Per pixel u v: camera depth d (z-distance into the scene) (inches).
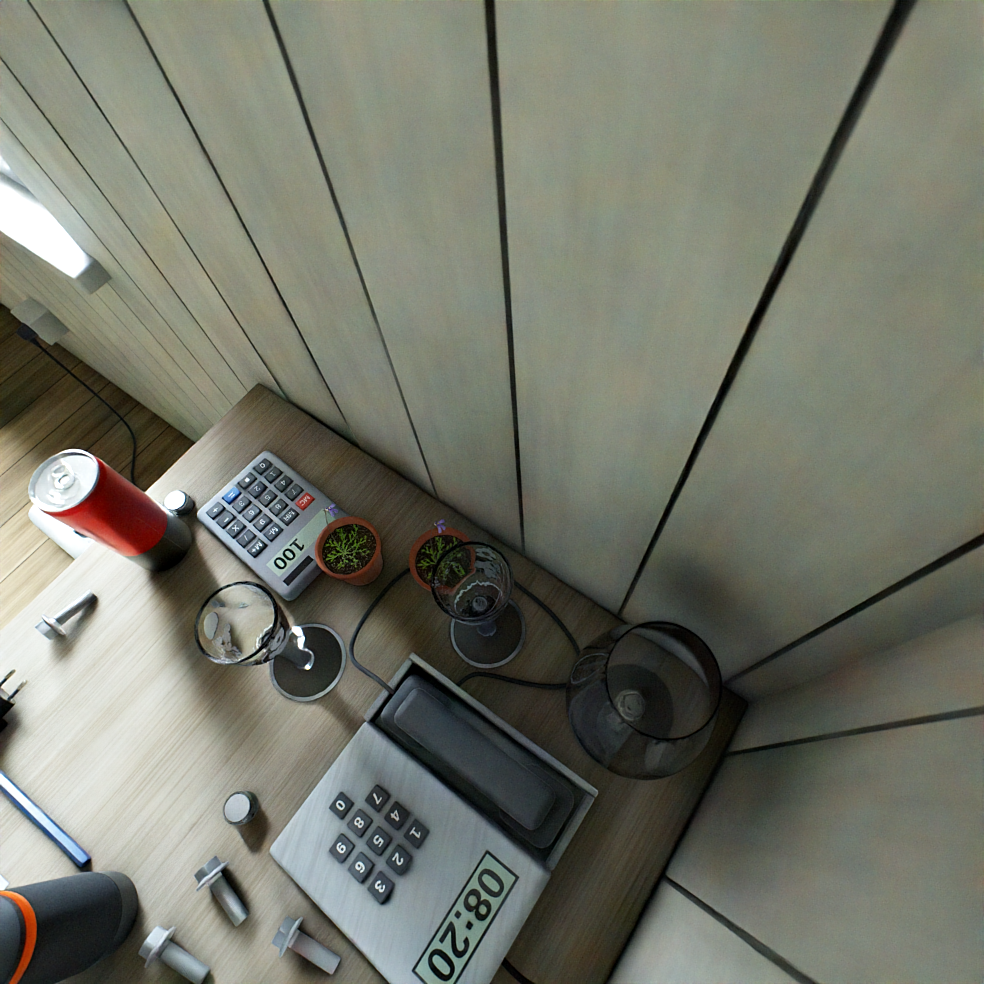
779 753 16.02
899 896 8.31
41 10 14.03
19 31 15.52
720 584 15.91
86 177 21.05
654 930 17.28
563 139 8.21
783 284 7.91
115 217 22.57
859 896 9.14
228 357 28.77
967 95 5.38
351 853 18.74
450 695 21.30
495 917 17.29
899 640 12.83
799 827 12.35
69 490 19.56
